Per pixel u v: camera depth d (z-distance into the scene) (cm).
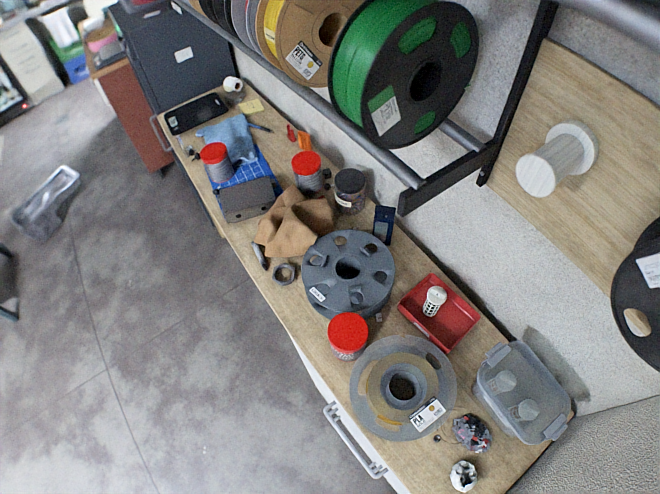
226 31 66.2
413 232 88.0
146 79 107.9
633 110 28.8
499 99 45.5
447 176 43.3
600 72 29.7
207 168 91.0
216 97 117.0
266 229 80.4
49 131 254.7
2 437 122.3
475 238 68.0
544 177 33.2
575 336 56.0
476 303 80.0
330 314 74.7
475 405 64.1
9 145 249.4
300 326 73.6
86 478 117.9
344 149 94.9
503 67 41.8
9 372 140.8
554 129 37.1
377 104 36.9
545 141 39.2
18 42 231.7
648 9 12.7
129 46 96.9
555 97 36.0
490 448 59.3
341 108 41.6
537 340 66.5
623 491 32.0
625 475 34.4
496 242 63.1
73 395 137.9
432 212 76.2
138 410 136.8
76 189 211.7
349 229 78.8
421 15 30.6
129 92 158.7
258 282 79.2
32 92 272.0
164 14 98.1
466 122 53.5
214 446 130.6
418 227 84.7
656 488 27.6
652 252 27.3
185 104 115.7
